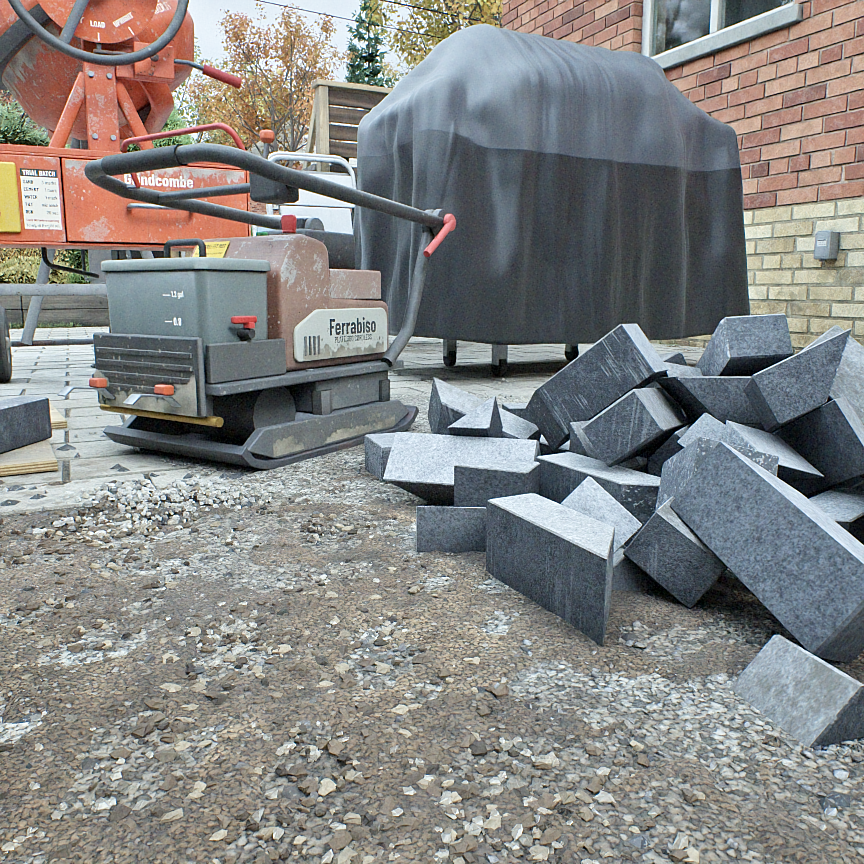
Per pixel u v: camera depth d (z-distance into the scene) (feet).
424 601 2.270
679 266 8.621
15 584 2.391
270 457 4.020
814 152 10.879
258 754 1.513
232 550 2.730
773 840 1.274
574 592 2.082
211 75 5.849
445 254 7.175
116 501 3.363
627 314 8.375
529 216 7.649
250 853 1.255
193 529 2.937
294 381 4.137
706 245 8.959
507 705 1.711
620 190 8.100
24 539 2.818
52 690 1.741
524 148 7.424
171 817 1.317
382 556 2.659
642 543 2.273
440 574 2.503
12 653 1.926
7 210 5.204
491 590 2.369
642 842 1.268
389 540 2.845
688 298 8.938
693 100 12.844
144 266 3.844
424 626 2.102
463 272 7.270
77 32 5.378
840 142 10.476
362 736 1.572
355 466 4.057
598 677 1.836
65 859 1.221
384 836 1.275
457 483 2.995
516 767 1.469
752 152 11.840
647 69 8.302
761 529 2.018
